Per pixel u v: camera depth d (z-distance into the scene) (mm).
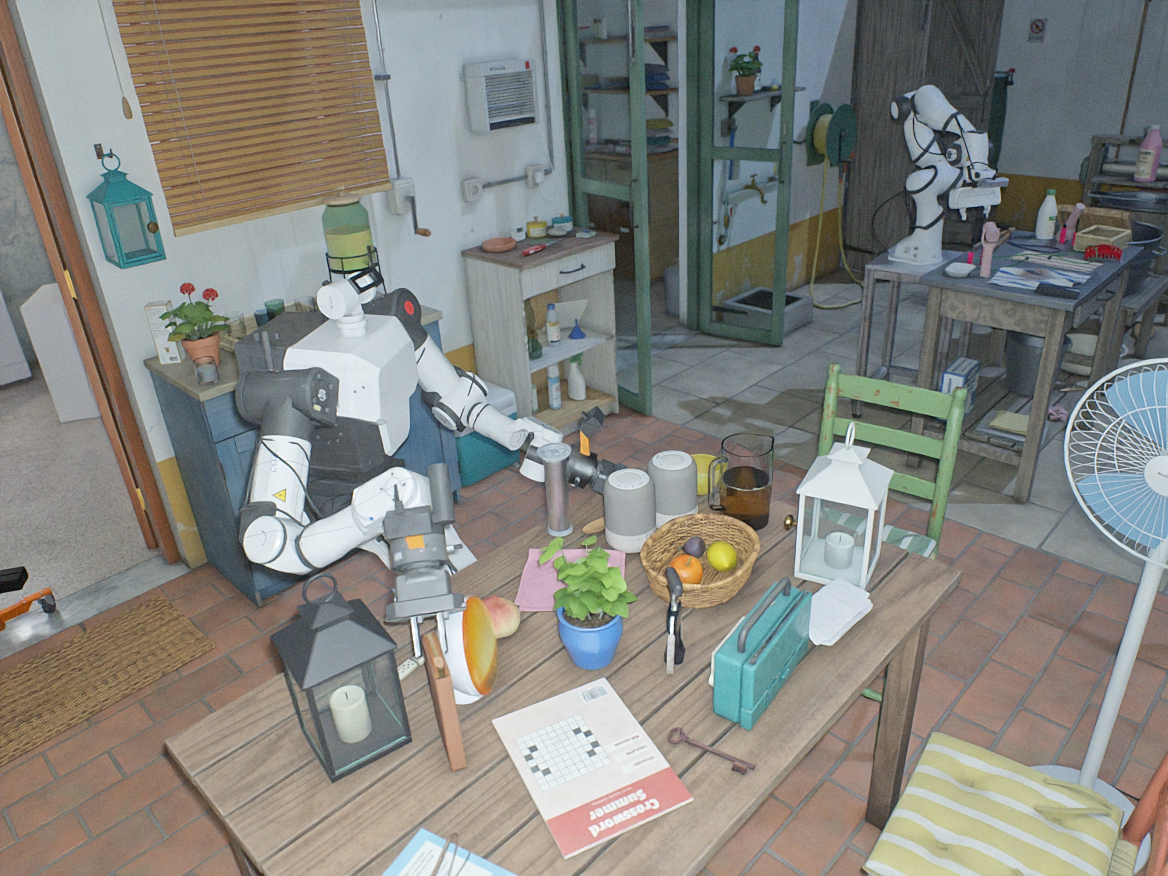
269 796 1294
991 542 3029
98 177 2566
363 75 3038
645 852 1174
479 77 3340
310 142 2962
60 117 2448
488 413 2014
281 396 1489
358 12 2969
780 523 1892
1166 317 4792
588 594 1444
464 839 1209
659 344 4960
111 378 2847
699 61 4450
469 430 3503
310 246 3139
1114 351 3930
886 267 3600
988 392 3677
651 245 5879
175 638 2793
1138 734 2217
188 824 2137
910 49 5167
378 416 1658
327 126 2990
